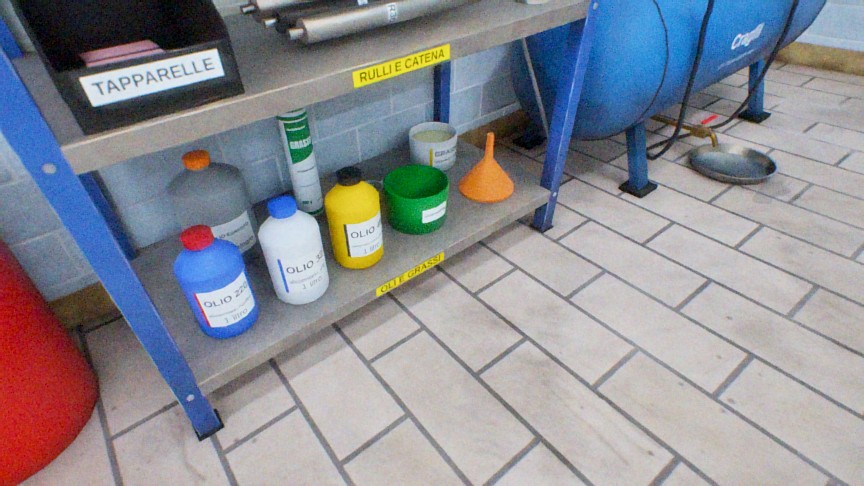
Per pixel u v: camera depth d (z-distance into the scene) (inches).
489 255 37.63
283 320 27.59
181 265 23.93
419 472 24.33
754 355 28.85
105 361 31.39
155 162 31.68
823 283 33.24
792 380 27.40
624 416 26.14
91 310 34.17
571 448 24.88
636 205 41.90
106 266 18.28
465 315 32.67
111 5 22.09
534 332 31.14
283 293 27.94
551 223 39.82
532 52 38.47
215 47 17.03
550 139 34.78
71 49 22.02
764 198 41.59
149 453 26.10
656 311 32.01
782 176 44.16
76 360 27.36
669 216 40.34
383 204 36.79
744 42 40.70
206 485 24.51
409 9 23.90
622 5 33.43
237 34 26.00
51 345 25.05
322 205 36.04
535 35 37.75
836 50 62.09
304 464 25.03
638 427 25.60
